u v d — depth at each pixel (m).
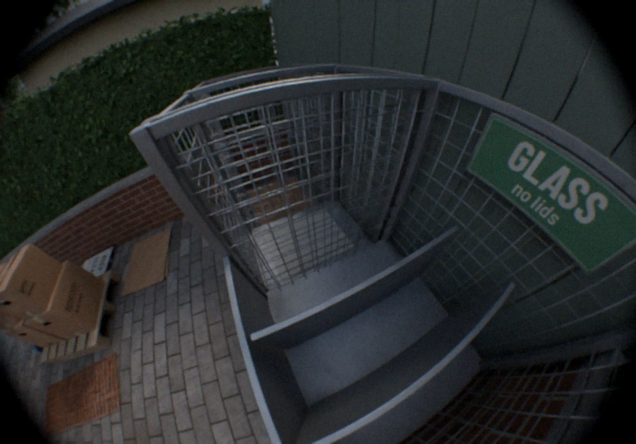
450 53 0.249
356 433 0.329
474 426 0.232
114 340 0.783
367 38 0.399
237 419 0.599
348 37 0.459
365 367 0.441
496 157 0.241
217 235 0.319
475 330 0.232
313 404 0.374
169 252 1.254
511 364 0.283
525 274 0.269
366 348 0.476
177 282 1.085
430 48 0.278
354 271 0.646
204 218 0.280
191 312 0.951
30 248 0.445
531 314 0.241
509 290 0.263
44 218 0.835
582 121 0.112
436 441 0.262
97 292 0.841
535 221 0.208
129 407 0.549
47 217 0.839
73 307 0.617
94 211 1.021
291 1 0.589
